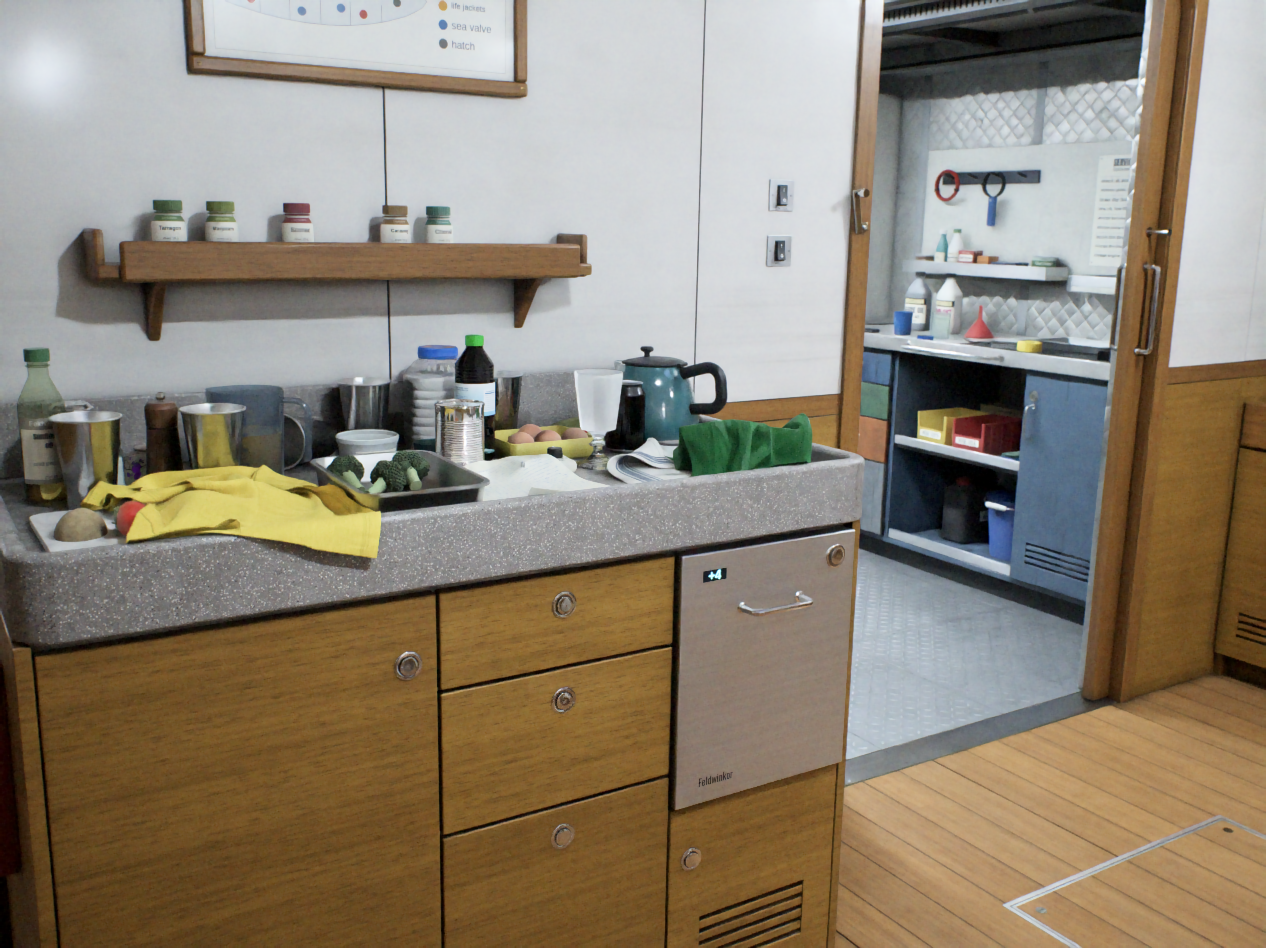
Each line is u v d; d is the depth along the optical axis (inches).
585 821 67.30
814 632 73.44
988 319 194.14
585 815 67.22
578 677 65.22
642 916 70.87
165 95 69.79
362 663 58.23
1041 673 140.60
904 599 167.42
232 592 53.57
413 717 60.27
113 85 68.25
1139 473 127.34
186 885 55.56
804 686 73.83
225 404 66.07
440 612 60.01
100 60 67.66
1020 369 189.53
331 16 73.66
